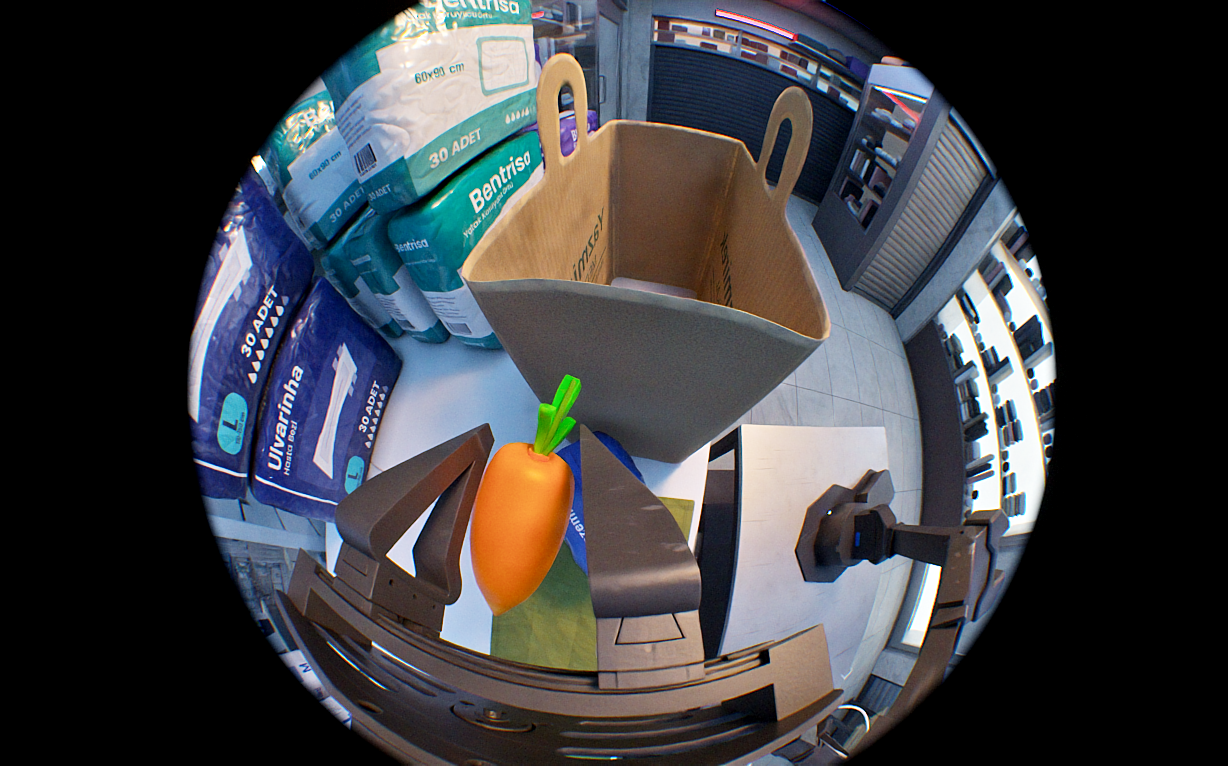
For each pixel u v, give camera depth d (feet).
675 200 1.059
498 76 0.374
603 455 0.276
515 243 0.449
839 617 0.936
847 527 1.020
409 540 0.976
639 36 2.728
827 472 1.412
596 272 1.162
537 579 0.317
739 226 0.767
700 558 2.572
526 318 0.389
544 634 0.853
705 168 0.861
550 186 0.500
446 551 0.224
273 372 0.354
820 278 5.789
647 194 1.057
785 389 4.471
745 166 0.656
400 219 0.574
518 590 0.302
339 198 0.479
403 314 1.063
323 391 0.697
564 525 0.331
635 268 1.533
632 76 4.778
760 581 1.170
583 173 0.660
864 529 0.919
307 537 1.128
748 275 0.669
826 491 1.347
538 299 0.350
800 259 0.373
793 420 4.244
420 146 0.357
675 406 0.603
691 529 1.081
